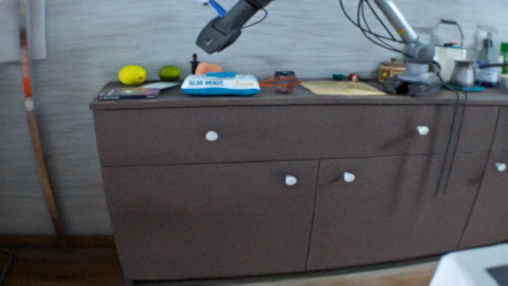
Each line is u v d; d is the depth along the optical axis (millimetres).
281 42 1346
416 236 1400
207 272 1327
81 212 1514
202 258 1297
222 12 1189
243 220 1252
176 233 1239
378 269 1487
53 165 1413
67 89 1303
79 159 1419
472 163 1297
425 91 1178
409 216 1351
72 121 1355
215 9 1192
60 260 1474
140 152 1106
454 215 1388
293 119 1130
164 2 1229
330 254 1370
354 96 1134
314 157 1192
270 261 1343
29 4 1127
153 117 1069
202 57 1330
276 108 1109
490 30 1302
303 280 1430
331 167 1215
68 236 1542
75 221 1528
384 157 1229
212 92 1084
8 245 1520
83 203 1498
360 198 1282
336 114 1143
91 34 1236
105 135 1070
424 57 1145
